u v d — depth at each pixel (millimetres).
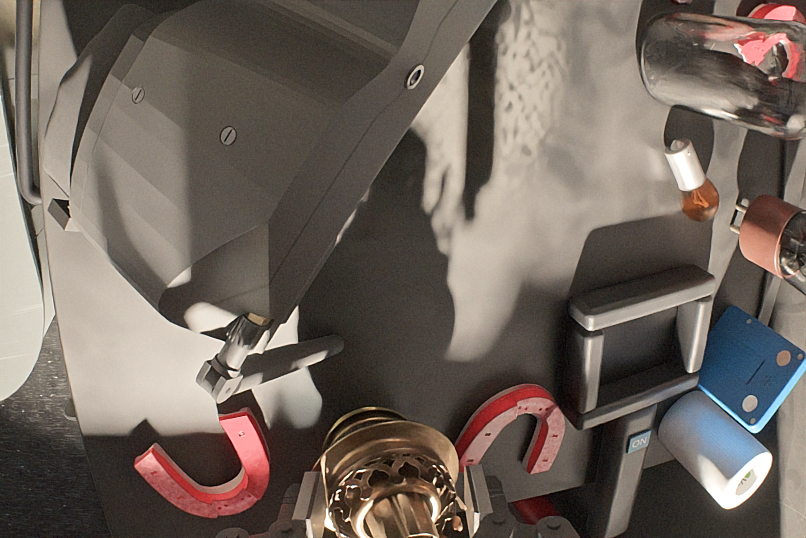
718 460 291
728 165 284
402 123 151
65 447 846
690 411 328
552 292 279
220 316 154
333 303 249
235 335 157
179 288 141
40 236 485
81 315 219
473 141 238
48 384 799
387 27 123
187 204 130
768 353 283
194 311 151
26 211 452
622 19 235
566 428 319
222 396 162
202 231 130
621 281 290
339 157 133
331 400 267
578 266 278
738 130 277
